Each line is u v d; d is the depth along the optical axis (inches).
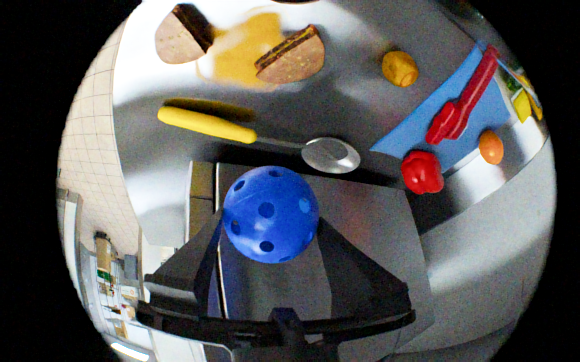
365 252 13.30
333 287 5.91
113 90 5.61
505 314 10.69
